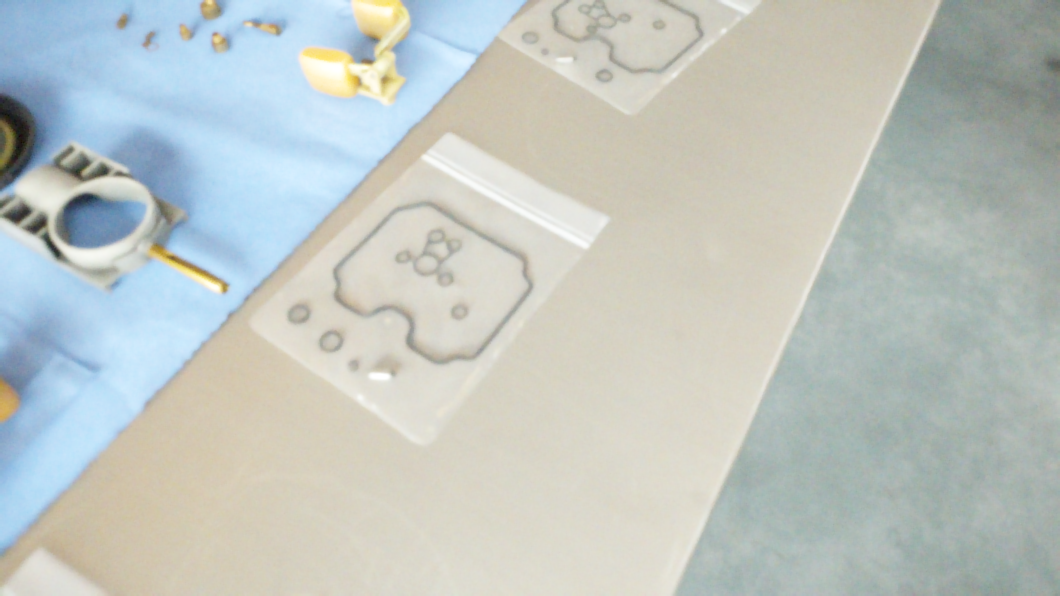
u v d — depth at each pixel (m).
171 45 0.375
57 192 0.300
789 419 1.254
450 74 0.372
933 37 1.832
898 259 1.449
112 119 0.346
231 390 0.274
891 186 1.554
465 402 0.275
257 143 0.340
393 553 0.244
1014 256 1.464
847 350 1.332
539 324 0.294
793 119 0.364
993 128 1.662
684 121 0.360
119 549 0.242
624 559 0.246
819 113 0.367
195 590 0.236
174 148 0.337
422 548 0.245
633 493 0.258
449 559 0.244
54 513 0.247
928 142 1.630
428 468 0.260
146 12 0.390
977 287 1.419
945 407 1.277
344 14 0.395
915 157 1.603
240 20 0.389
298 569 0.240
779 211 0.331
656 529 0.252
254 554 0.243
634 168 0.342
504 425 0.270
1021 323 1.377
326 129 0.348
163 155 0.335
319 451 0.262
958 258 1.456
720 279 0.309
